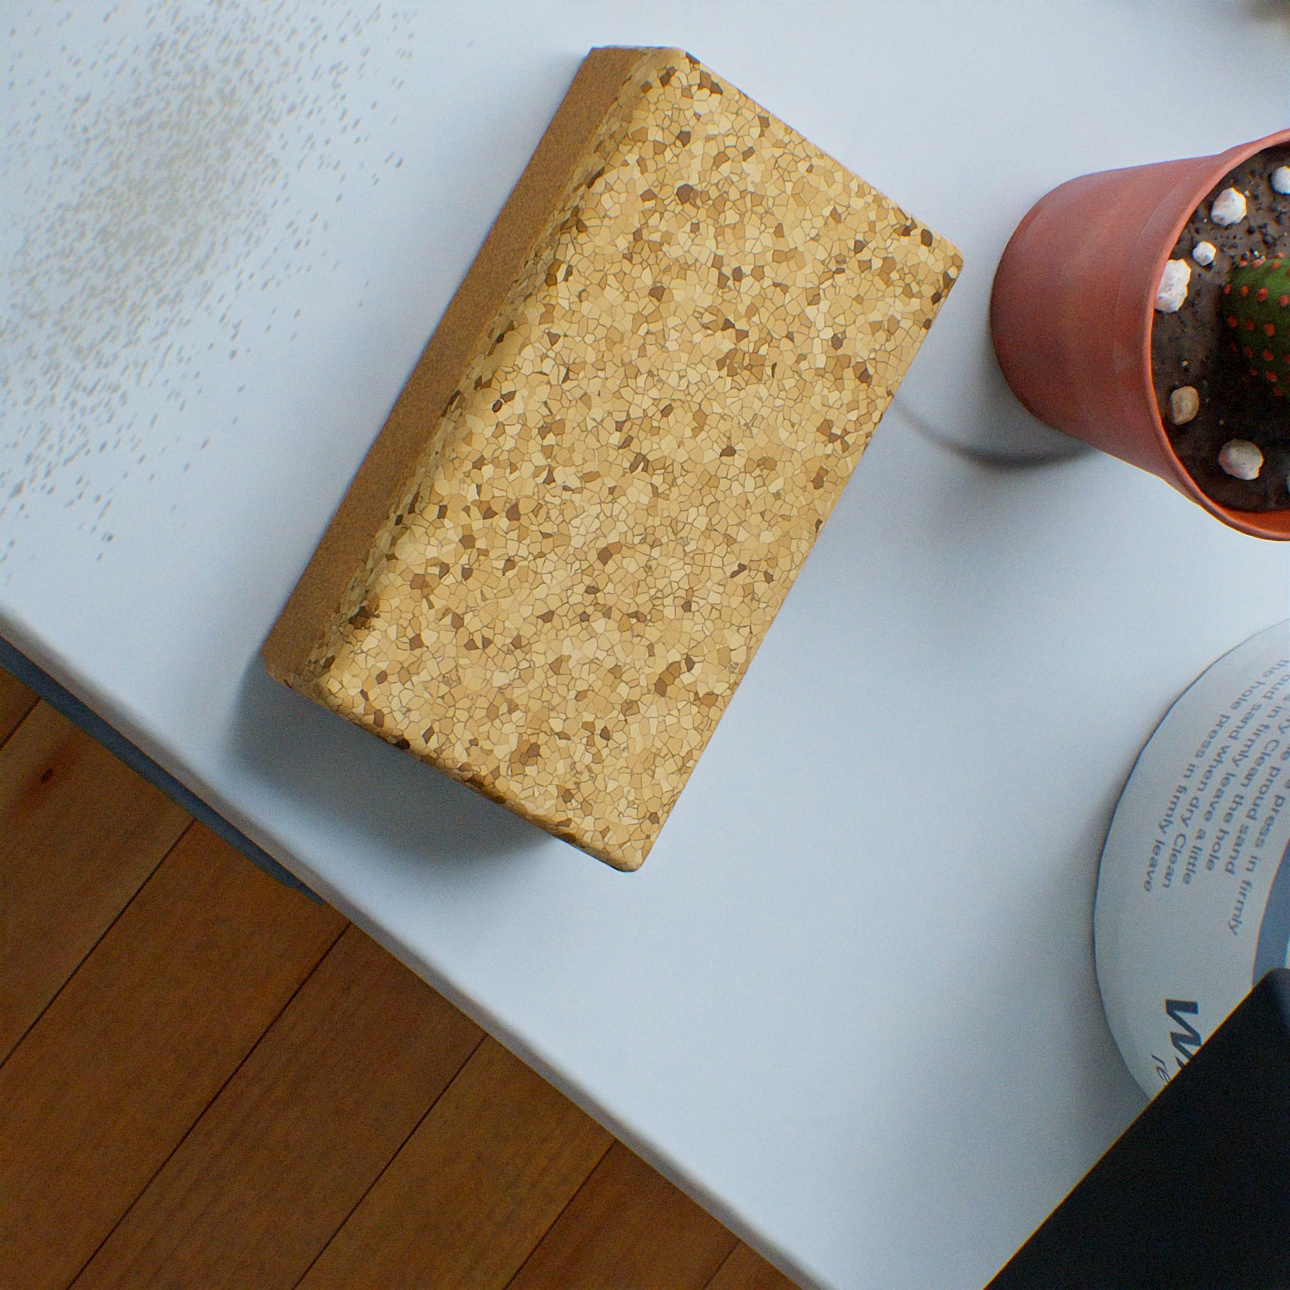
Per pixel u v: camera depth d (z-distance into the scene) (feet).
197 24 1.597
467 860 1.737
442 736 1.611
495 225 1.669
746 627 1.677
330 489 1.668
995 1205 1.928
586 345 1.610
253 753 1.673
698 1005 1.815
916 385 1.811
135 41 1.584
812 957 1.843
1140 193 1.716
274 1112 4.461
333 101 1.634
